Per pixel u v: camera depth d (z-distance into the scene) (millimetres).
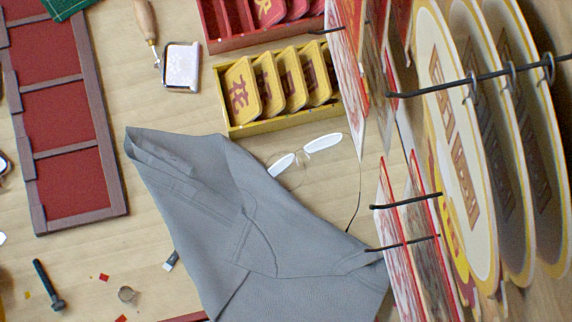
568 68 1052
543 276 1313
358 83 1781
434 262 1763
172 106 2196
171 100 2198
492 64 1062
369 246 2118
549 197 1105
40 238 2149
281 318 2088
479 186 1068
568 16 1018
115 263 2139
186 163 2123
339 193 2160
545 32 1094
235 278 2124
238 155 2137
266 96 2144
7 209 2161
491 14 1161
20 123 2184
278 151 2177
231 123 2174
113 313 2121
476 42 1104
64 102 2191
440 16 1080
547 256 1162
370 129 2183
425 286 1908
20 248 2146
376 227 2146
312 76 2145
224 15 2182
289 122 2160
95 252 2143
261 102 2156
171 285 2130
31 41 2215
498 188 1149
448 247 1500
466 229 1174
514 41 1101
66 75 2201
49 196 2156
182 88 2187
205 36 2175
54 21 2222
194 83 2190
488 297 1490
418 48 1212
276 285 2114
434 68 1152
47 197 2155
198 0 2189
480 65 1109
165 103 2197
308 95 2114
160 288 2129
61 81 2192
